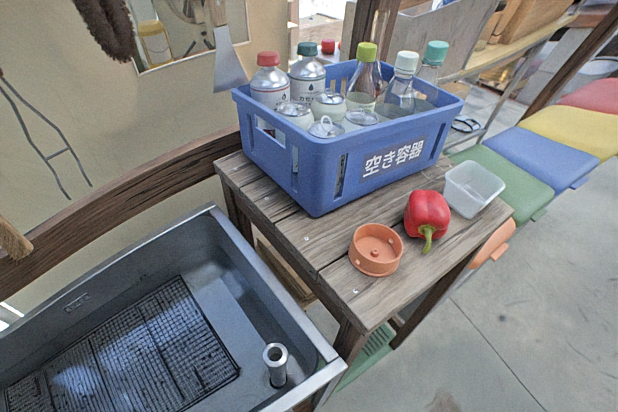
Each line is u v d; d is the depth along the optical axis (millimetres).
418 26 684
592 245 1415
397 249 420
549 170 900
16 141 667
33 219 849
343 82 1072
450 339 1195
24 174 734
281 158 438
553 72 2030
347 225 463
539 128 1053
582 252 1394
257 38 810
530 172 920
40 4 543
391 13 485
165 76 764
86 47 611
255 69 903
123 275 619
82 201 493
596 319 1192
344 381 1127
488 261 1380
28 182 756
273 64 375
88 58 627
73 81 642
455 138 1431
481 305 1263
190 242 672
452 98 419
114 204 529
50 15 556
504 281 1320
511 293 1285
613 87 1150
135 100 771
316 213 456
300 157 390
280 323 589
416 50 744
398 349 1190
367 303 398
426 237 411
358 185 450
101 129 778
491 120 1455
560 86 1264
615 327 1168
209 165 597
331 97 433
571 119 1058
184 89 834
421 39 722
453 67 889
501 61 1068
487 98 2327
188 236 655
